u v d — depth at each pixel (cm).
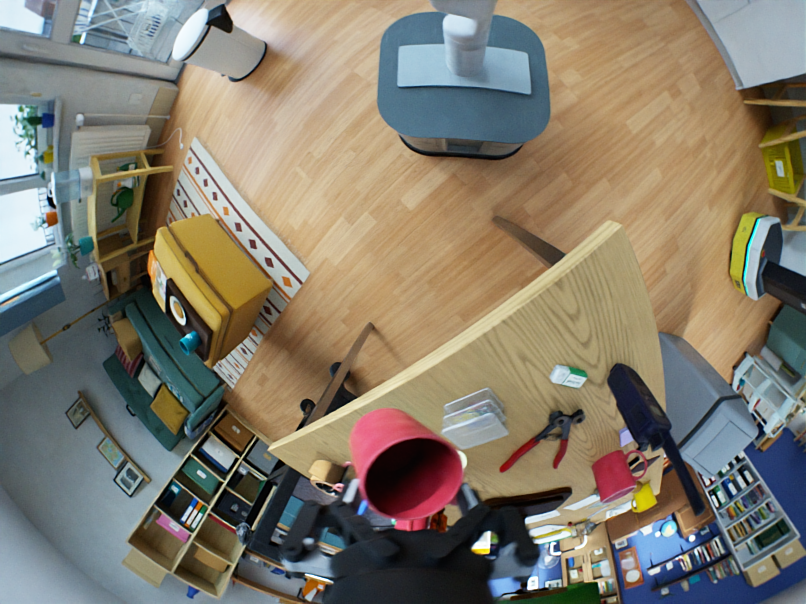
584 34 40.7
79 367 64.2
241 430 183.2
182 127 78.8
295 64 65.3
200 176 92.9
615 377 21.6
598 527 172.6
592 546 150.8
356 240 98.8
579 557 158.5
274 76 67.9
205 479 117.5
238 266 94.9
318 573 5.8
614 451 31.4
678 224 67.5
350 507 11.6
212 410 161.2
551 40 47.6
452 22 23.8
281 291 115.0
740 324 70.8
